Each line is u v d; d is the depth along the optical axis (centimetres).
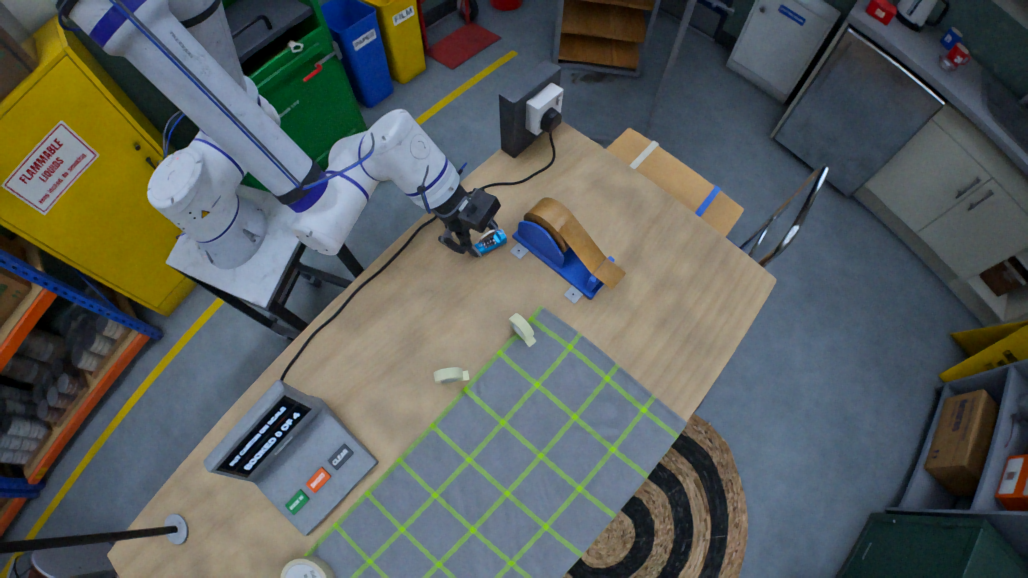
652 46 243.2
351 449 77.1
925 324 176.4
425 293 91.3
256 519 73.4
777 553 141.8
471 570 71.3
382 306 90.2
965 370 151.9
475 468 78.5
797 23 182.8
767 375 169.4
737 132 218.0
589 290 89.6
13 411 126.9
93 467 149.2
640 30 212.1
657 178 156.1
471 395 83.6
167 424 159.8
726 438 160.4
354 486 76.1
